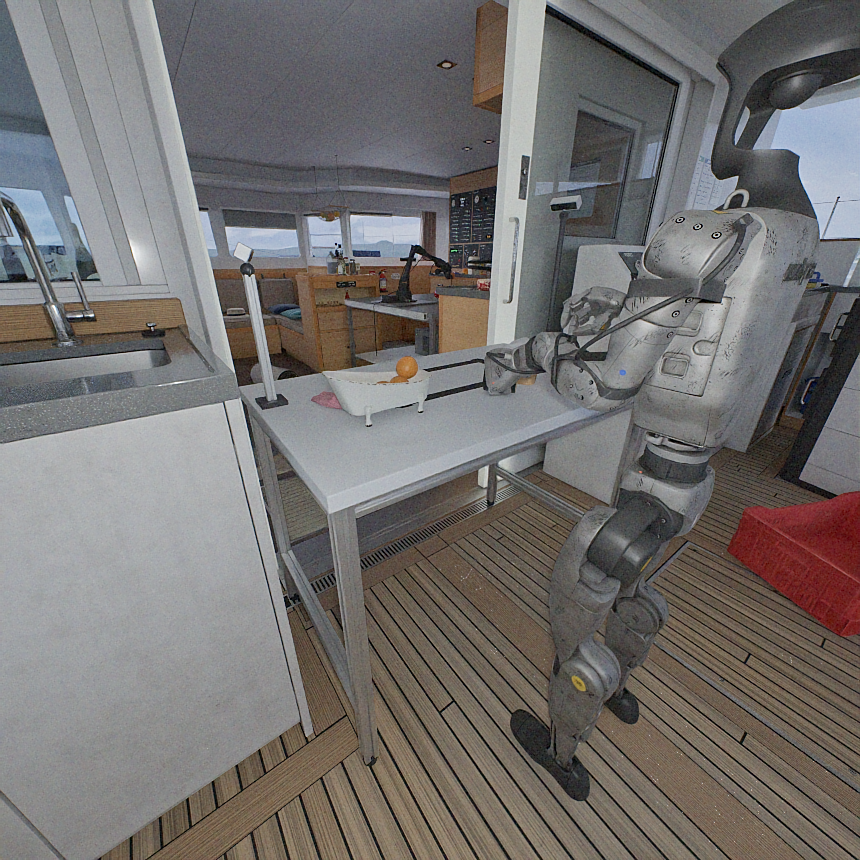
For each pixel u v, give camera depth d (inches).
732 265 15.02
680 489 21.89
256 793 32.46
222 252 183.28
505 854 29.13
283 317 178.47
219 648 27.07
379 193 188.84
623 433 64.98
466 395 36.62
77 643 21.36
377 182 170.32
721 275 15.11
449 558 58.07
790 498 72.78
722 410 18.45
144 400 19.00
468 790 32.65
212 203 174.67
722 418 18.83
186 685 26.47
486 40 61.77
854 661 43.18
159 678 25.07
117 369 31.14
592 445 70.48
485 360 30.52
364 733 31.70
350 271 144.61
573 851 29.28
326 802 31.92
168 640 24.56
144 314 35.11
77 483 18.89
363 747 32.62
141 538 21.52
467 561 57.49
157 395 19.26
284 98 96.12
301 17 64.07
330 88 90.46
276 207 190.50
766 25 15.08
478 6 61.16
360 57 76.65
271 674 30.87
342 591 24.92
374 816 31.12
